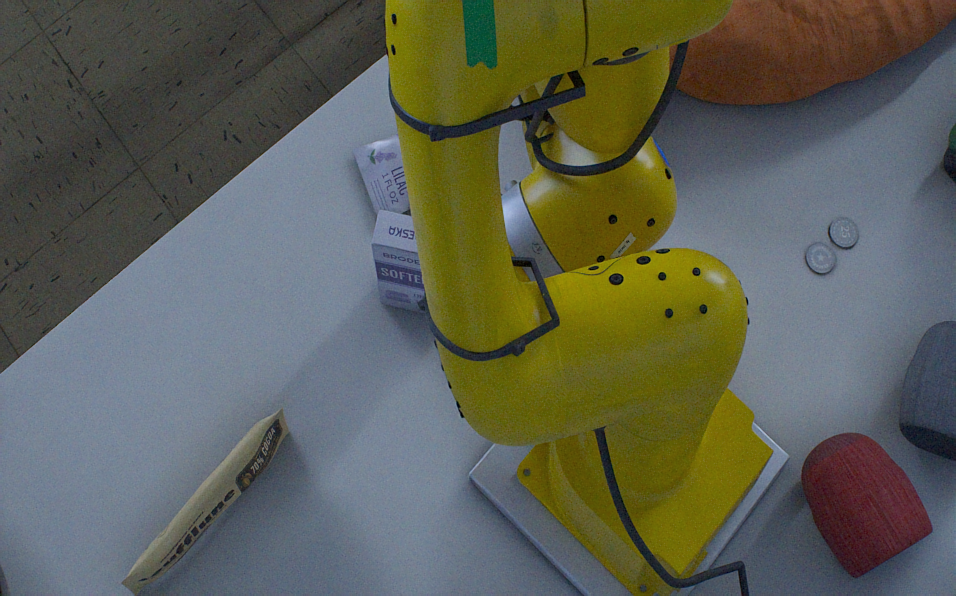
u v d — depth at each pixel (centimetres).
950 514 97.8
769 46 105.2
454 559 97.0
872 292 104.2
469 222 64.4
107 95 210.7
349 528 97.8
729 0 62.3
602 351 71.2
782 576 96.4
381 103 110.4
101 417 100.9
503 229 67.5
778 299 104.1
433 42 59.8
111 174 205.6
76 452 99.9
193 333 103.3
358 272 105.0
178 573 96.6
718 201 107.1
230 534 97.7
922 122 109.7
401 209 106.2
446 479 99.1
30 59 213.3
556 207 83.6
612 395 72.0
